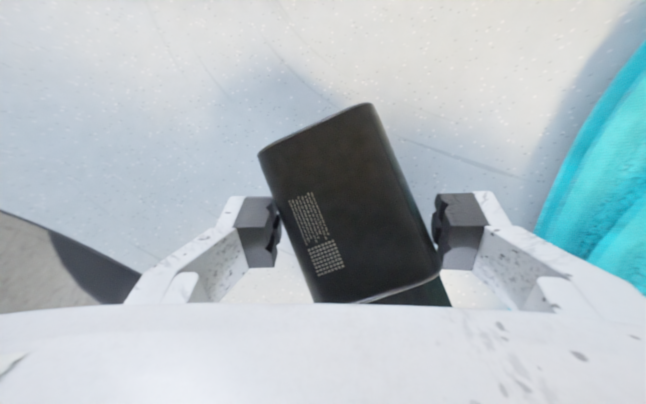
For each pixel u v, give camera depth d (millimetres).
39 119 156
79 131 153
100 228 152
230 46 140
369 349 54
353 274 90
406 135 127
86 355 58
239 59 139
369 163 89
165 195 146
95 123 152
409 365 52
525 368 51
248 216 97
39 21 154
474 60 123
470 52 123
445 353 53
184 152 144
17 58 156
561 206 110
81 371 56
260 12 137
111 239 152
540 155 119
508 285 87
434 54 125
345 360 53
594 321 58
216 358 55
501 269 87
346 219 90
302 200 92
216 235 91
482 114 122
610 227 107
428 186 126
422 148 126
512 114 121
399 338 55
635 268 102
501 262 86
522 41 120
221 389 51
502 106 121
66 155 154
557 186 113
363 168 89
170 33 144
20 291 1244
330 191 91
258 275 139
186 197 145
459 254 94
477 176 123
